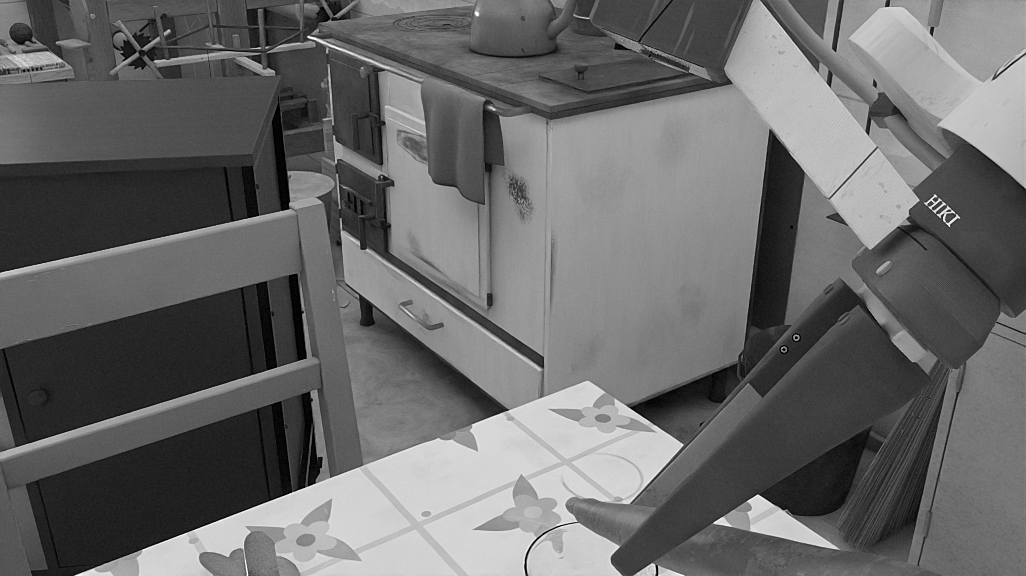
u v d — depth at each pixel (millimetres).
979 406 1492
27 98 1525
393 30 2246
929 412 1706
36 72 3086
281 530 739
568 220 1780
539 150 1726
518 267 1879
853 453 1858
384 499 773
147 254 971
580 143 1731
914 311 287
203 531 738
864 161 324
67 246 1309
